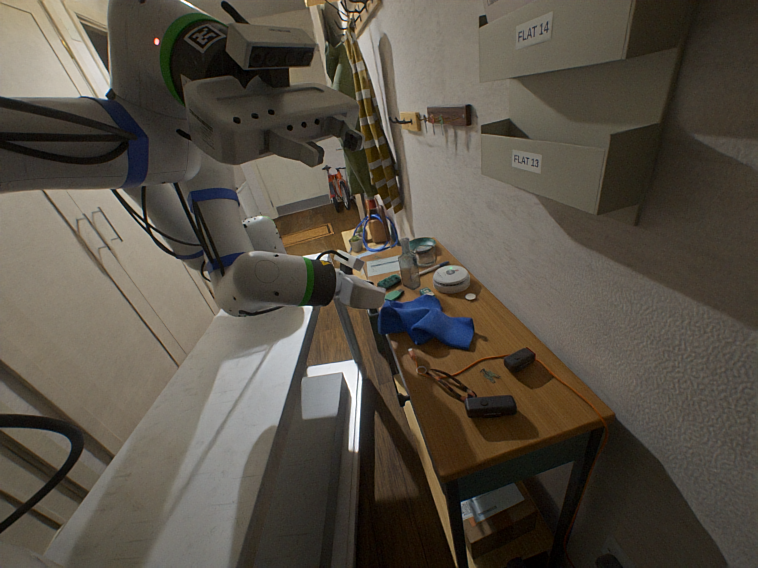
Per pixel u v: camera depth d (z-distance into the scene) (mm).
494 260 783
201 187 637
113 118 348
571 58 335
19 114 288
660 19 272
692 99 294
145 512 509
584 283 499
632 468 509
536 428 484
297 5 3457
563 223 508
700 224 316
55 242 1204
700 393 365
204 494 515
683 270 345
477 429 501
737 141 271
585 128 408
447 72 750
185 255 919
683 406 390
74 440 228
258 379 722
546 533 850
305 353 820
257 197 4505
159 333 1641
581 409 496
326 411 1239
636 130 319
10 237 1046
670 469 436
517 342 642
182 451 595
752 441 325
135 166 374
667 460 437
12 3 1310
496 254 764
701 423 374
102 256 1406
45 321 1082
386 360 1753
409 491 1160
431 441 499
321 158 297
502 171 524
